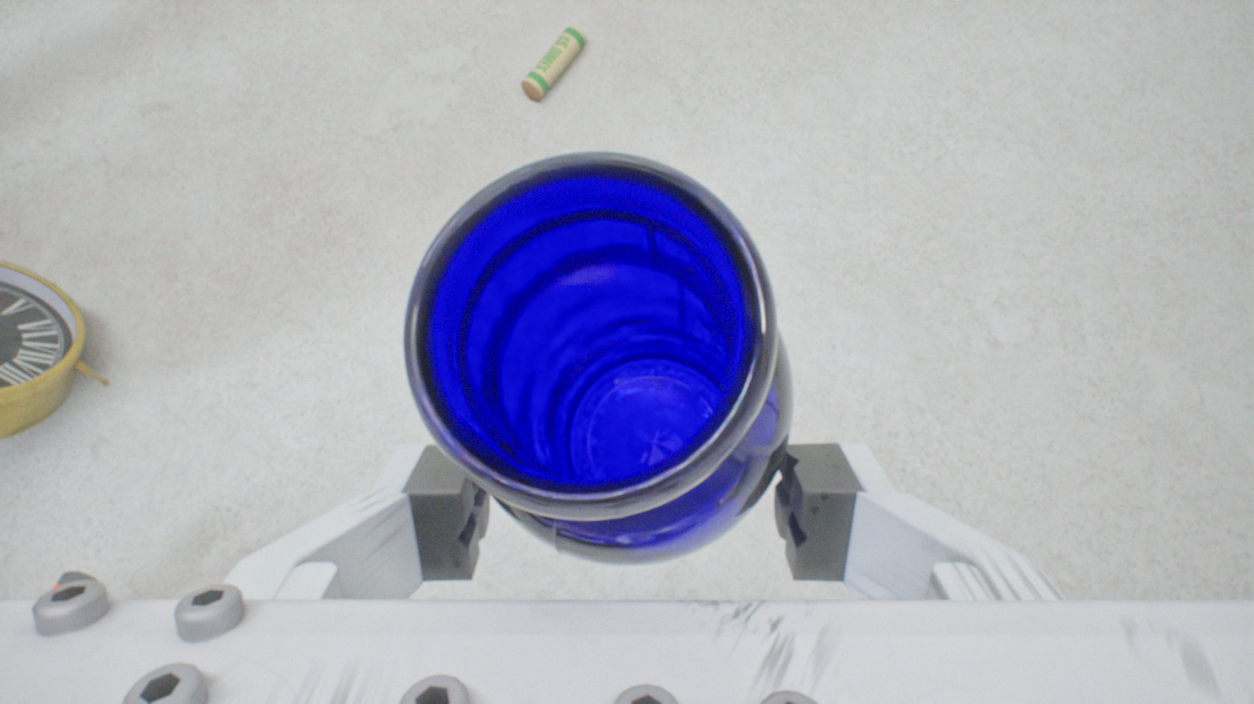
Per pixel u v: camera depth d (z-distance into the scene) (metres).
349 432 0.440
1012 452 0.404
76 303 0.492
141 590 0.413
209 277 0.492
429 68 0.549
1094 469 0.397
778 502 0.119
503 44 0.553
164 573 0.415
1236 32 0.503
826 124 0.500
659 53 0.537
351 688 0.060
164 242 0.506
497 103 0.531
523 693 0.060
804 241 0.466
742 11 0.546
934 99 0.501
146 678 0.058
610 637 0.065
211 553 0.418
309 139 0.531
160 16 0.594
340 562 0.094
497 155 0.512
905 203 0.471
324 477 0.430
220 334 0.474
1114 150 0.474
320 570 0.086
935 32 0.524
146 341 0.476
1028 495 0.394
